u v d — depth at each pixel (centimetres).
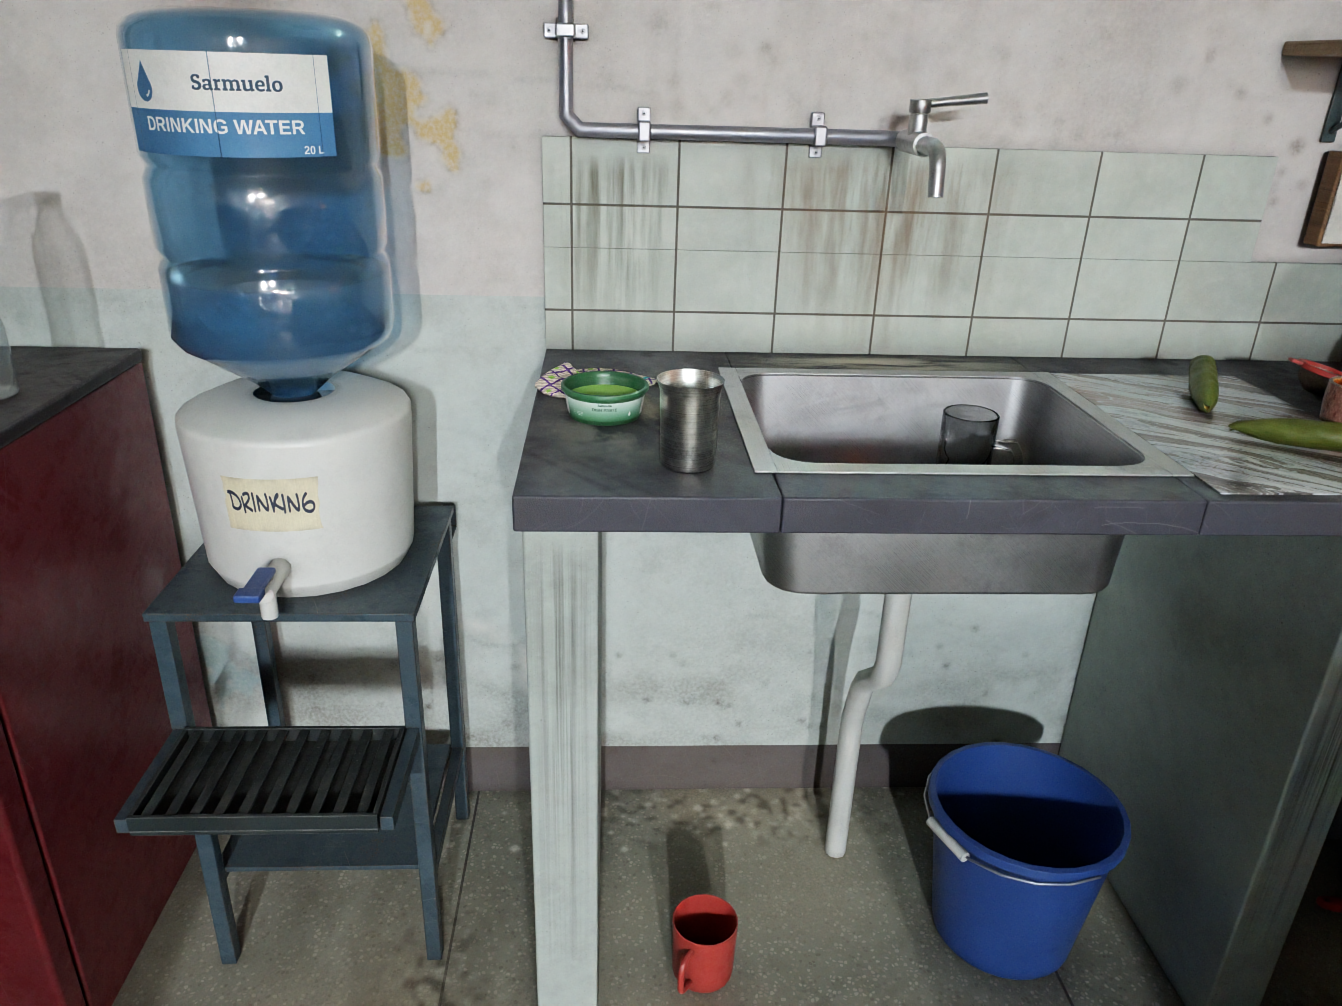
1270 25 134.1
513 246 141.2
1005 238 143.0
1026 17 132.2
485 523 158.8
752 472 103.9
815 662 172.9
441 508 150.7
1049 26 132.8
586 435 112.8
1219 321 149.7
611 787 182.0
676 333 146.3
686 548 162.5
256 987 141.3
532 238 140.8
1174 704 146.0
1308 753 119.9
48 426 118.1
